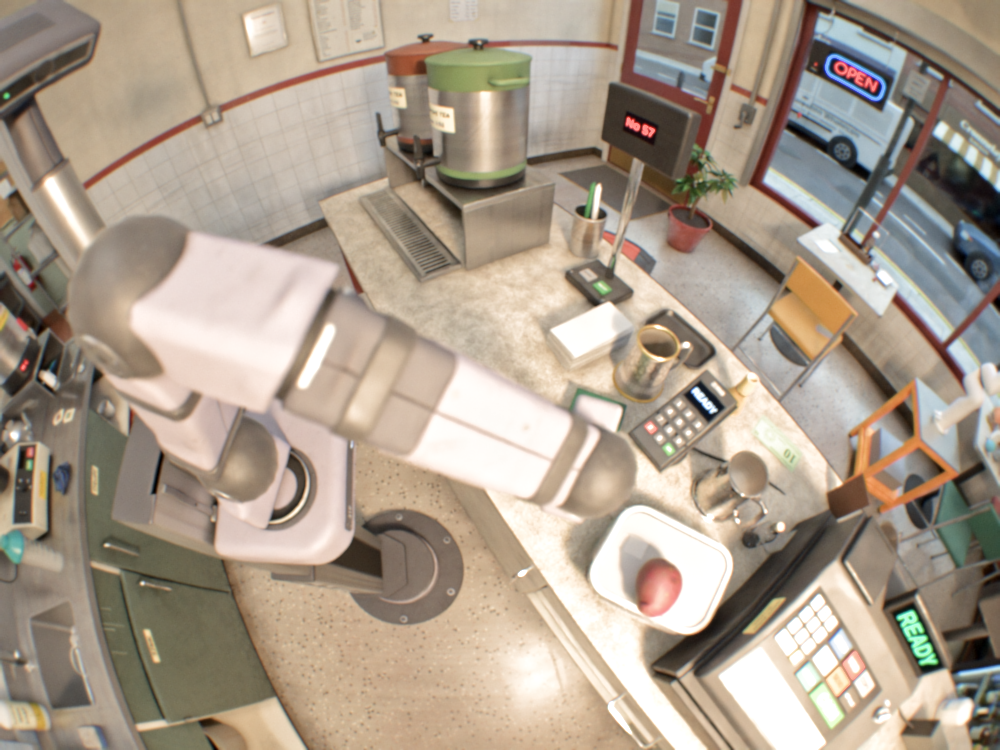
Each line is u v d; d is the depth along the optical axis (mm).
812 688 289
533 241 997
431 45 726
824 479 633
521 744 990
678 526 539
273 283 147
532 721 1050
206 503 437
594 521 621
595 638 507
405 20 1697
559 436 217
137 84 1077
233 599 1163
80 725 248
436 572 1317
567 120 2986
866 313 1805
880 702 223
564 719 1049
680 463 675
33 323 2084
